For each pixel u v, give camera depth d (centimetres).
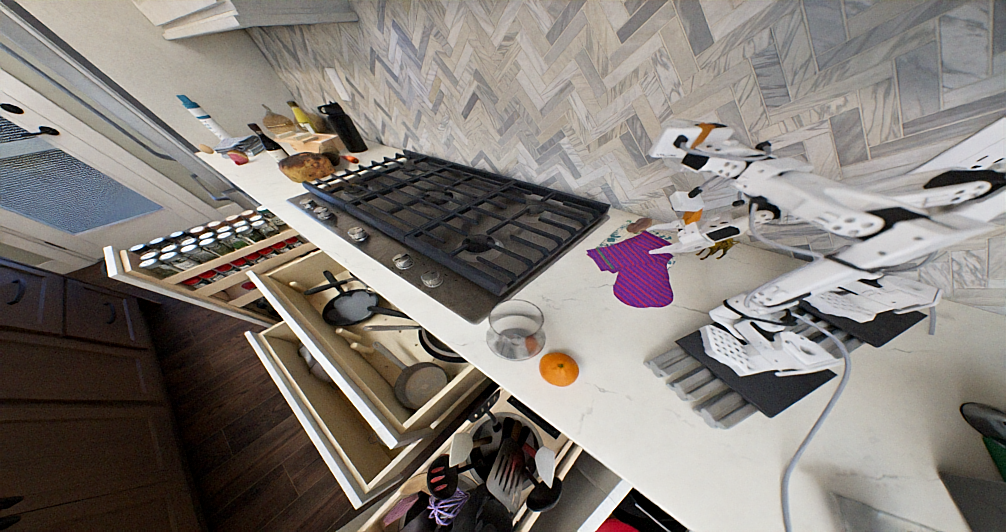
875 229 19.1
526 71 53.6
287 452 100.2
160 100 107.7
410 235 55.2
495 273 50.9
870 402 31.7
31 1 80.0
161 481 80.5
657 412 32.1
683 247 40.5
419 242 53.2
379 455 82.0
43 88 144.3
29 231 170.3
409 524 38.6
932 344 36.5
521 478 44.4
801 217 22.3
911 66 28.4
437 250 50.9
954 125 29.5
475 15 51.2
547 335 40.9
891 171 34.9
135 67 99.1
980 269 36.8
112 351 108.9
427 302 47.3
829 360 26.5
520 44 50.4
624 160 55.6
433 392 70.3
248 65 118.3
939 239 16.5
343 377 57.3
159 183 195.7
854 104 32.5
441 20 56.1
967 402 31.1
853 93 31.9
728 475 27.4
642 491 26.9
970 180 22.9
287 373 88.6
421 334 80.3
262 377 123.3
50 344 94.0
